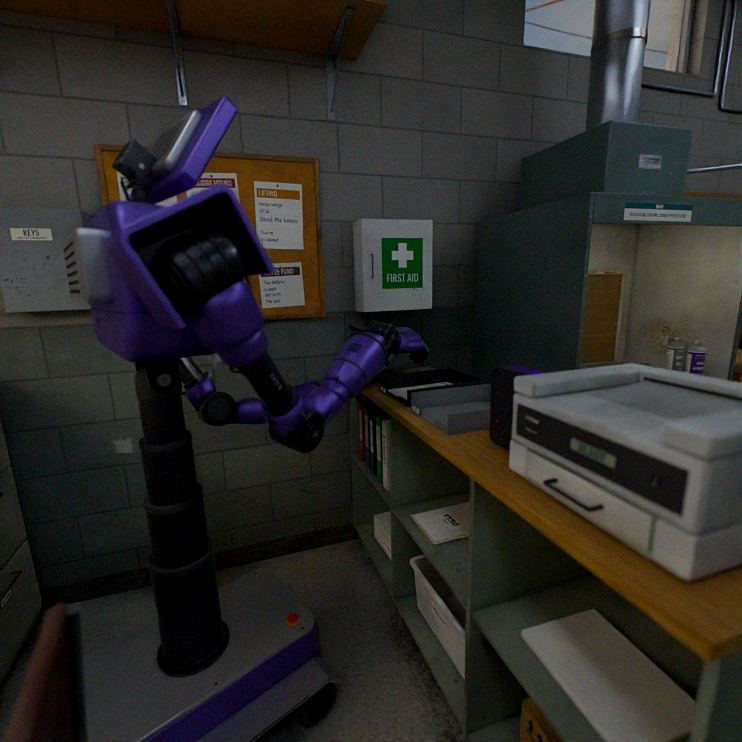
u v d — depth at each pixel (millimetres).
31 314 1525
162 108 1530
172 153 905
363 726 1241
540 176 1875
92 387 1635
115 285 785
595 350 2116
